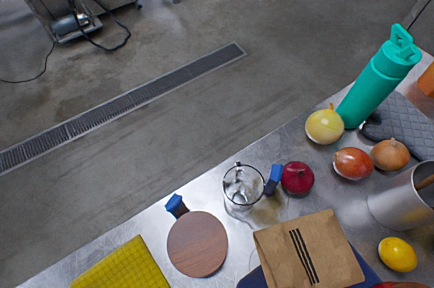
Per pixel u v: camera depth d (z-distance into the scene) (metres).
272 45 2.092
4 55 2.100
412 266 0.446
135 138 1.676
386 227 0.524
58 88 1.907
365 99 0.538
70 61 2.048
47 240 1.366
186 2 2.411
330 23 2.216
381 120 0.639
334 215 0.532
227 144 1.640
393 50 0.459
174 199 0.453
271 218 0.542
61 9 1.978
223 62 2.015
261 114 1.752
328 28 2.184
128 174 1.550
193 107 1.793
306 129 0.603
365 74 0.511
